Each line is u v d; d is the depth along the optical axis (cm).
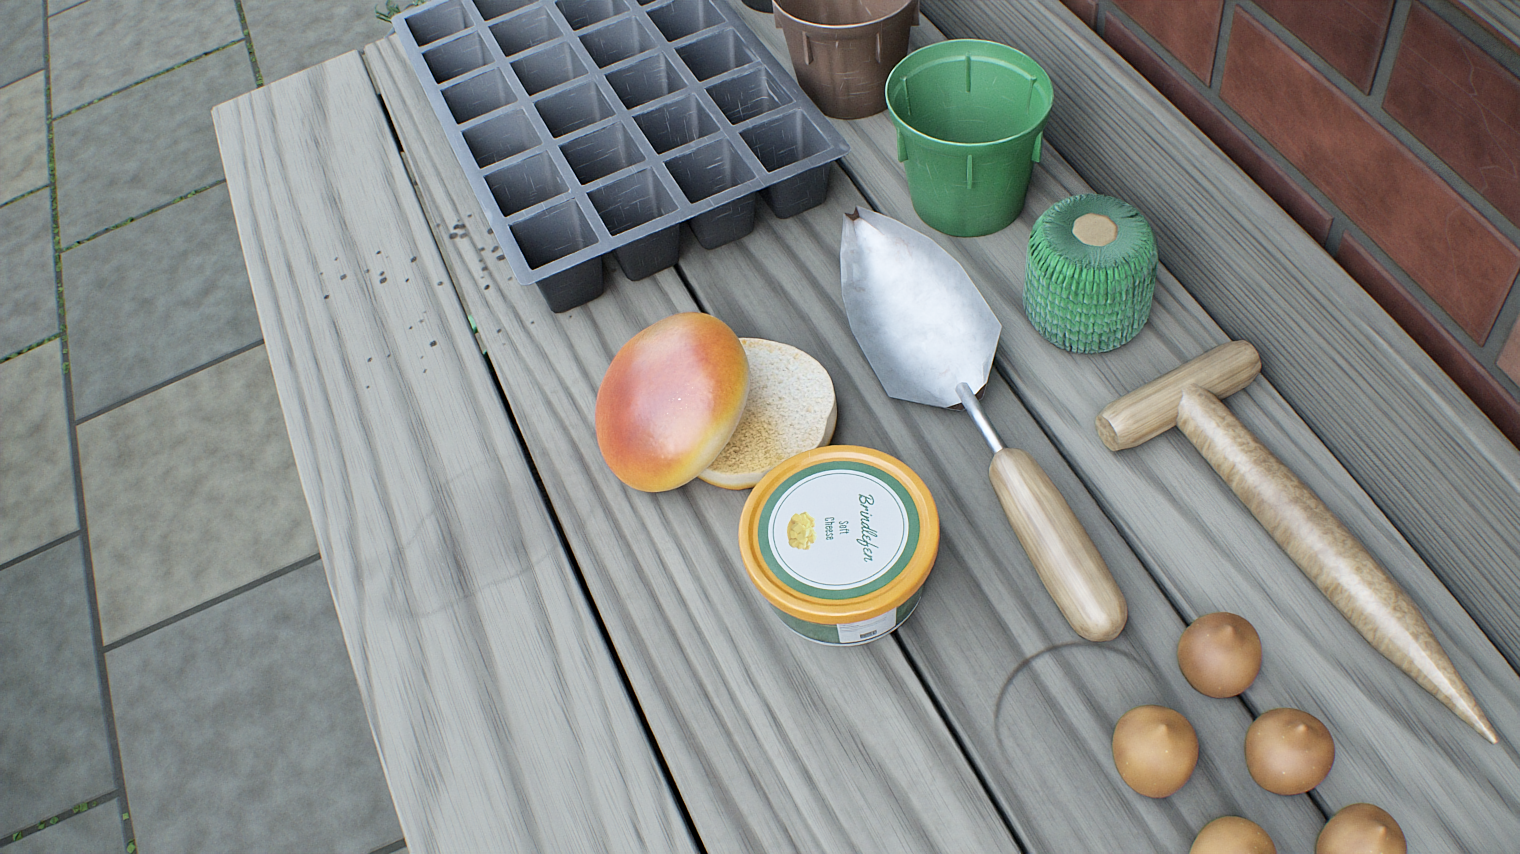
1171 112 72.3
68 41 270.7
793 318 77.7
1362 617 59.6
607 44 90.6
